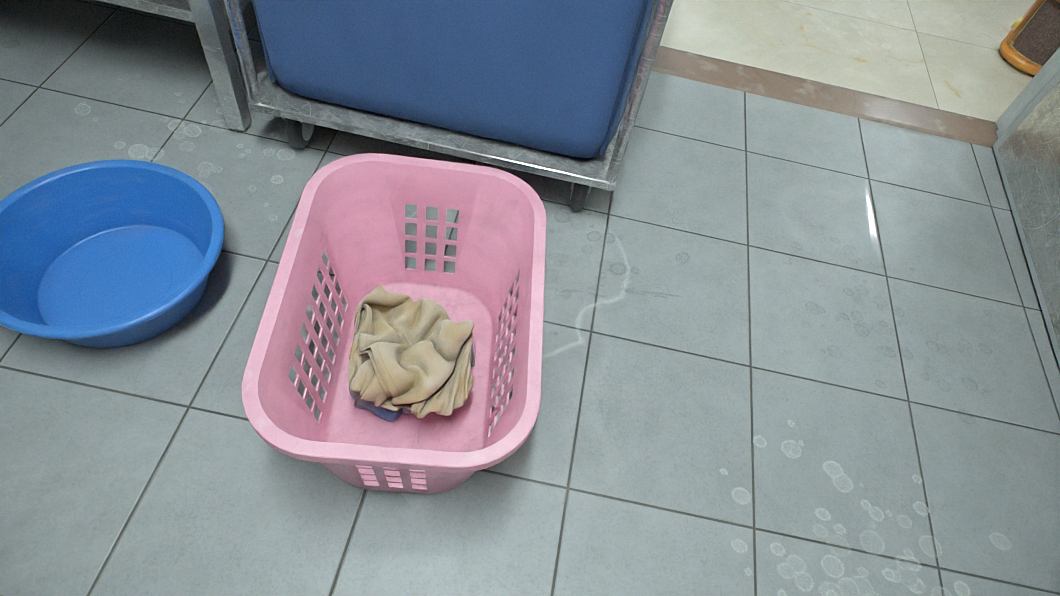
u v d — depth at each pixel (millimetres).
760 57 1828
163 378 1063
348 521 978
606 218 1400
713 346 1251
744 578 1012
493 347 1155
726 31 1878
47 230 1131
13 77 1390
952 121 1778
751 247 1411
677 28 1852
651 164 1516
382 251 1166
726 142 1599
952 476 1164
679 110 1643
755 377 1224
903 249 1474
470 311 1214
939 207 1573
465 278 1216
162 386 1055
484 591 950
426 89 1179
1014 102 1750
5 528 909
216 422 1034
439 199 1093
